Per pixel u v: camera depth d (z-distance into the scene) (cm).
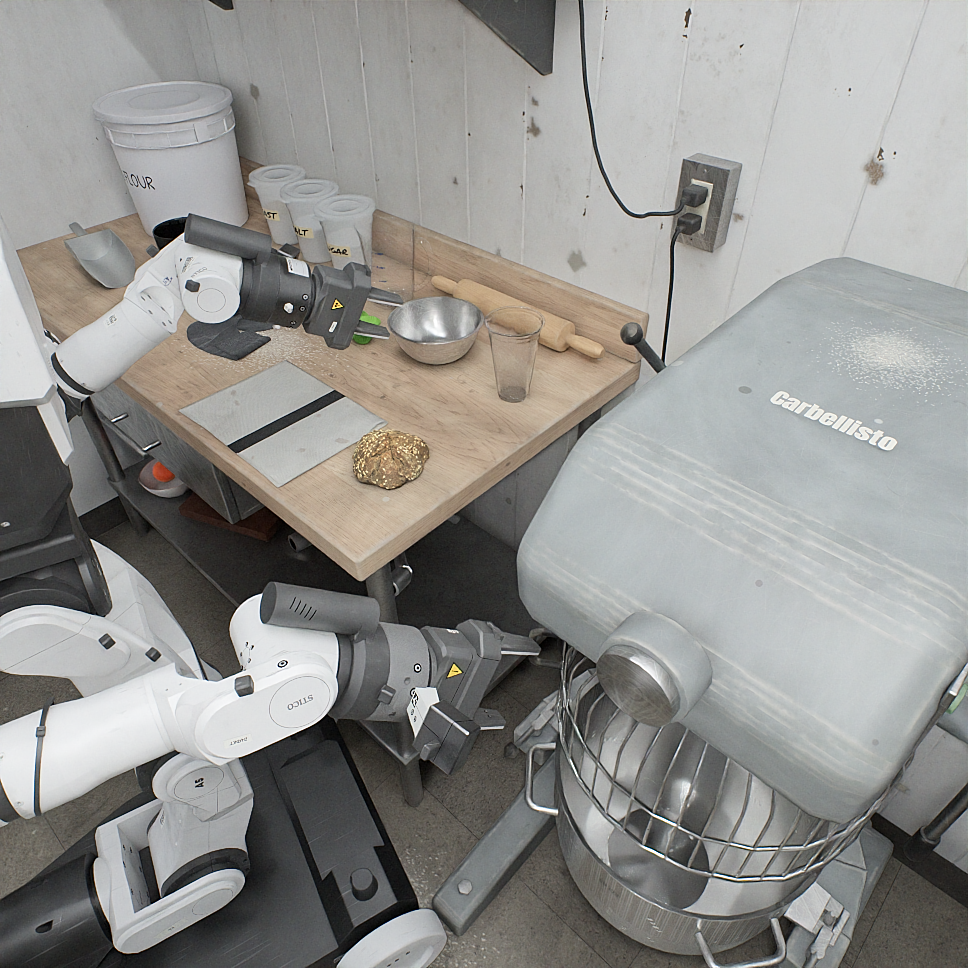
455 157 136.6
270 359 130.9
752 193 101.5
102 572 85.5
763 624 53.5
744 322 75.8
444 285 144.2
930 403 64.8
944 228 87.6
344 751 148.6
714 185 100.4
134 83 173.0
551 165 122.5
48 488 64.8
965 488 56.8
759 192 100.7
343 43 142.0
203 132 156.4
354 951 122.1
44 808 52.9
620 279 124.4
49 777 51.9
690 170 101.7
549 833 154.1
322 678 57.0
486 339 135.1
